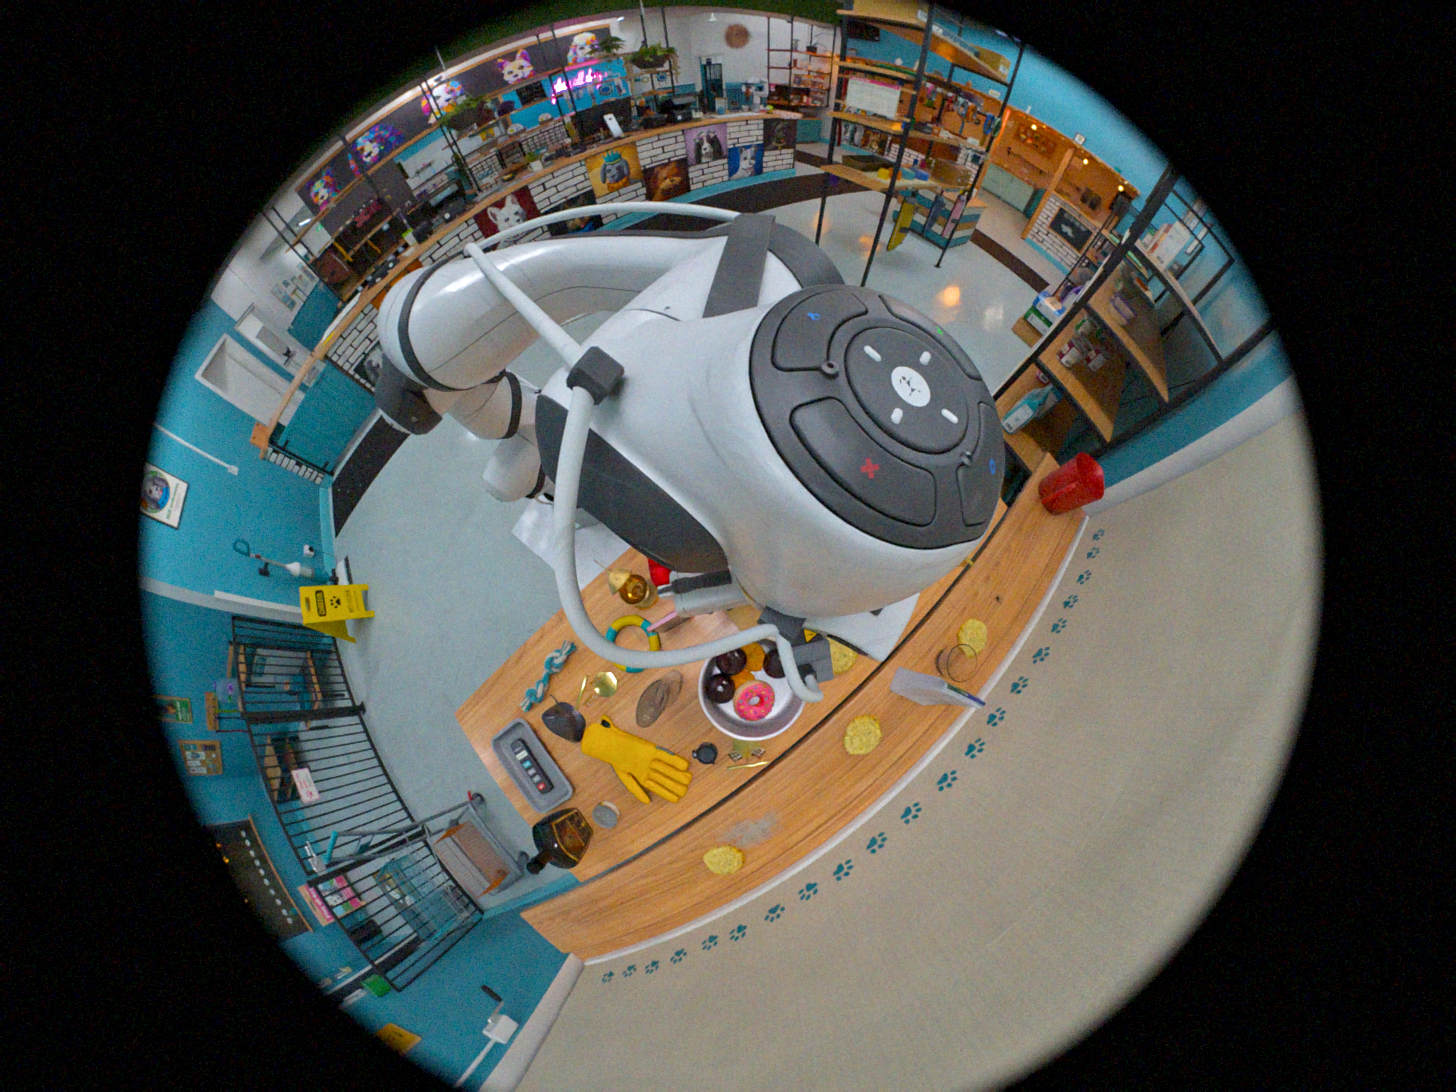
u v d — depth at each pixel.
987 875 0.271
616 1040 0.195
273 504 1.068
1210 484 0.233
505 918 0.944
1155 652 0.269
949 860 0.352
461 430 1.798
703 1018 0.245
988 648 0.695
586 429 0.087
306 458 1.462
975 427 0.061
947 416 0.060
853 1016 0.164
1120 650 0.355
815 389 0.057
